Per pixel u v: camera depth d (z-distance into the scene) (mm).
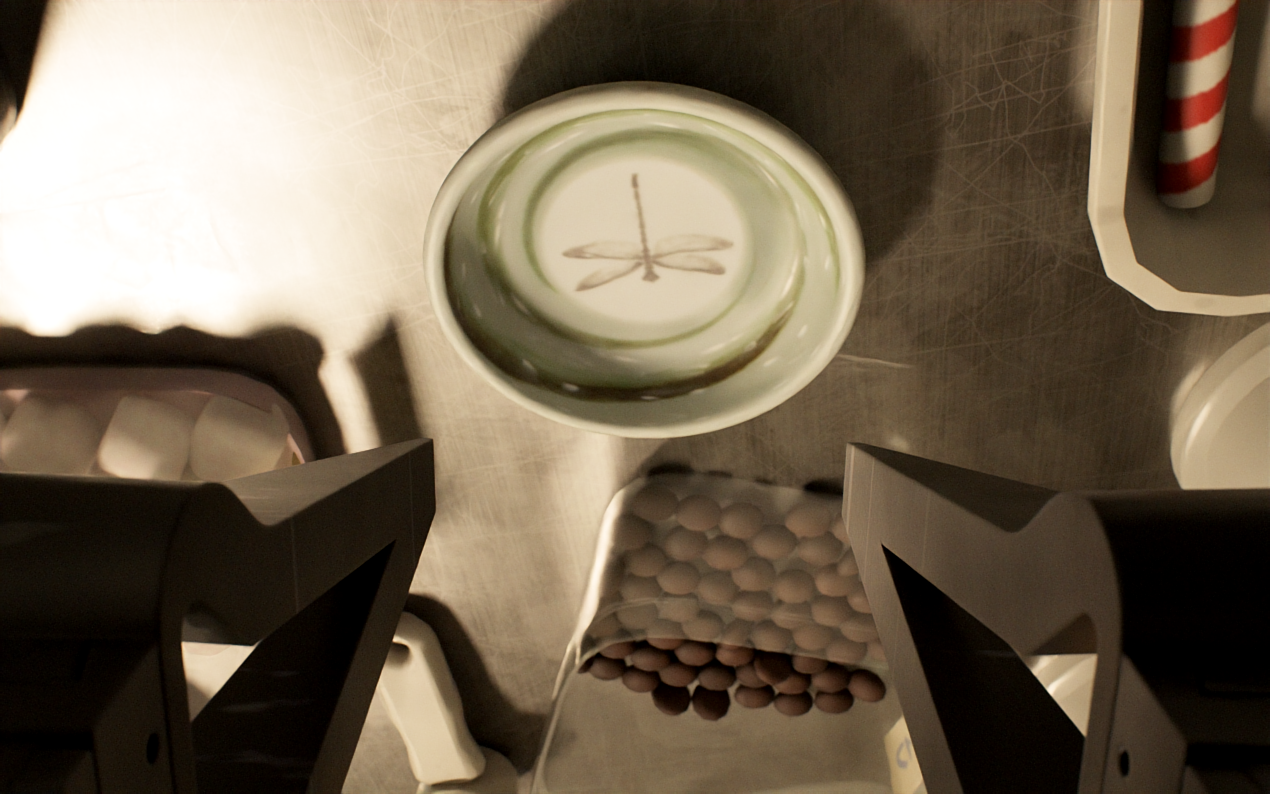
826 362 306
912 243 310
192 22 279
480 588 407
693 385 324
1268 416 318
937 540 135
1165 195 283
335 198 309
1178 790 85
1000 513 125
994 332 327
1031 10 269
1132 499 100
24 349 347
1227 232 286
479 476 372
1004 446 354
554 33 277
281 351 343
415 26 278
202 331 339
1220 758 84
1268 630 95
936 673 140
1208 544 97
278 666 140
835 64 279
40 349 346
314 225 314
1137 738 92
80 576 96
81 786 83
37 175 308
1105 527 97
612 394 325
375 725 462
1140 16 237
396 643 428
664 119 277
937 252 311
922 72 279
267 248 320
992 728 134
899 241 310
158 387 339
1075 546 102
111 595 96
